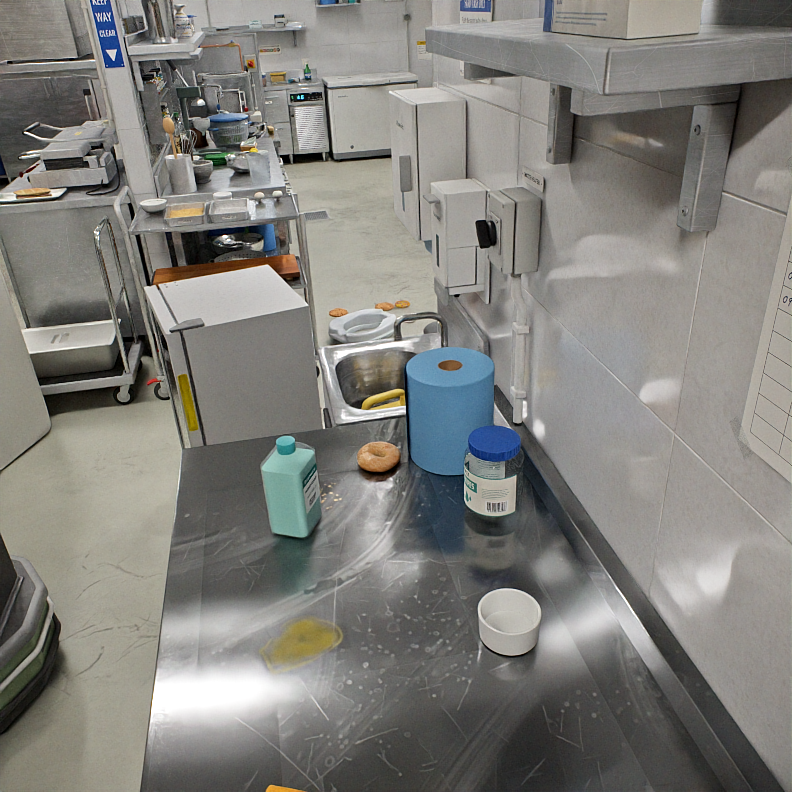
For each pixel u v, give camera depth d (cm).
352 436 157.4
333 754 91.6
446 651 104.7
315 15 864.5
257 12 852.0
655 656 98.2
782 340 69.5
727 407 80.2
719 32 62.3
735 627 84.8
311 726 95.2
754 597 80.4
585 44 60.7
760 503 76.9
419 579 117.8
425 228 170.0
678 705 93.7
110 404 363.8
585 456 120.9
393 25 885.1
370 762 90.3
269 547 126.7
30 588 211.6
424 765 89.6
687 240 83.5
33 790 185.8
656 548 101.2
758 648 81.1
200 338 223.1
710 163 73.7
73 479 306.9
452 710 96.2
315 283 504.7
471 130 158.5
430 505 134.7
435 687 99.4
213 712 97.9
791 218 66.2
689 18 61.9
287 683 101.3
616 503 111.6
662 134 85.6
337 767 90.0
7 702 196.3
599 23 66.4
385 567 120.7
